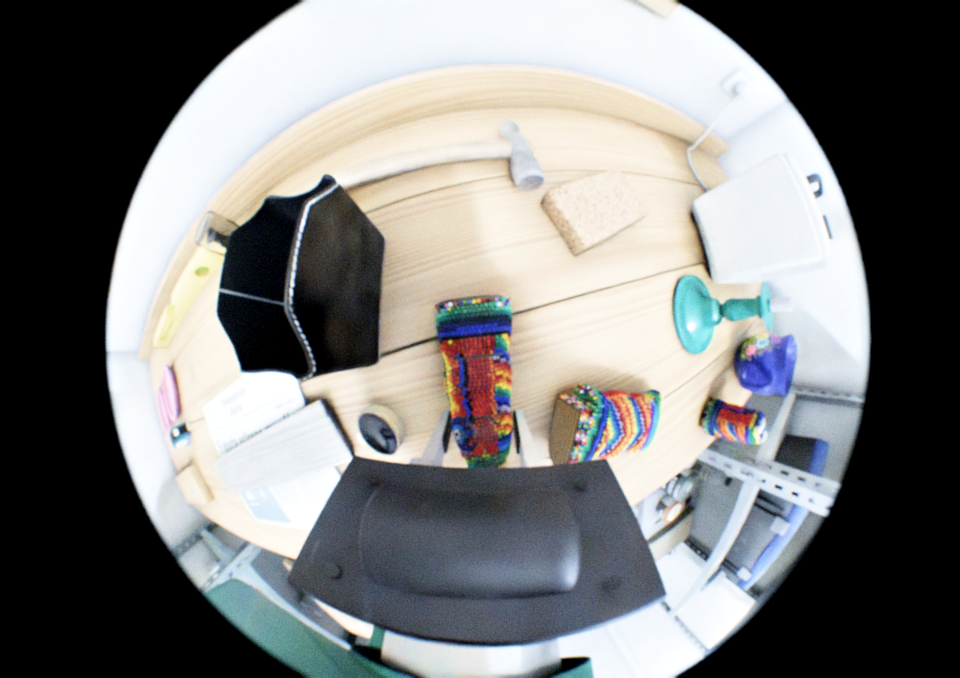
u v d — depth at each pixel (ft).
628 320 0.704
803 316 0.495
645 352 0.711
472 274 0.657
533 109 0.686
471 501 0.185
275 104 0.228
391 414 0.608
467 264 0.656
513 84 0.535
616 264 0.702
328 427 0.555
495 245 0.664
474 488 0.255
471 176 0.659
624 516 0.187
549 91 0.580
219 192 0.328
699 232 0.762
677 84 0.351
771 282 0.829
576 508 0.214
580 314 0.687
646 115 0.652
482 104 0.634
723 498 1.381
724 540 0.533
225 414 0.524
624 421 0.538
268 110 0.228
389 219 0.634
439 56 0.376
